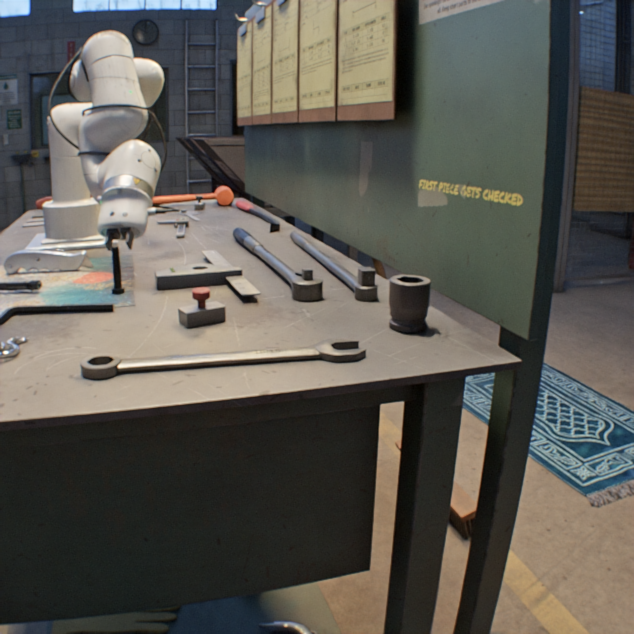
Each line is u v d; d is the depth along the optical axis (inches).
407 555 27.12
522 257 23.20
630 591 54.28
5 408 18.48
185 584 26.07
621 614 51.26
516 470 26.93
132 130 34.16
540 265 22.41
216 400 19.83
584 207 167.41
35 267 36.57
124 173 32.53
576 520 67.08
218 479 24.95
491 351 24.43
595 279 187.32
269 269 38.02
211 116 296.14
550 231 23.54
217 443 24.43
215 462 24.66
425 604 28.46
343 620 52.98
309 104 44.48
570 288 174.96
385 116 31.83
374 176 36.60
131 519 24.22
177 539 25.21
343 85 37.33
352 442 26.51
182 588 26.09
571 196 162.13
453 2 25.50
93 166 34.53
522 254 23.18
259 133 66.25
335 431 26.05
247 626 42.67
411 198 32.10
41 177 277.84
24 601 23.74
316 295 31.06
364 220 38.82
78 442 22.51
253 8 65.12
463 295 27.86
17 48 254.57
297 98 47.45
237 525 25.95
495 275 25.16
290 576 27.80
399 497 27.62
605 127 161.88
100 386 20.51
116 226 32.03
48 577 23.78
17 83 259.96
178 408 19.48
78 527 23.55
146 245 45.71
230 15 282.88
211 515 25.38
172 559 25.44
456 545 63.78
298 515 26.81
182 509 24.84
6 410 18.35
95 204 45.86
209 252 40.74
